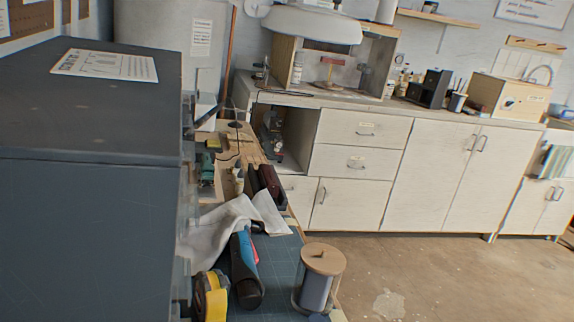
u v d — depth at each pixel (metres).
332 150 2.080
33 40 0.964
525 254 2.647
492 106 2.279
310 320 0.614
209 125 1.522
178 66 0.454
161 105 0.296
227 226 0.840
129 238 0.225
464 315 1.952
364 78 2.347
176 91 0.343
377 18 2.023
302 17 0.564
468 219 2.544
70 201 0.207
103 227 0.218
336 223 2.299
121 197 0.213
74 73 0.334
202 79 1.829
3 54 0.803
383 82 2.130
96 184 0.206
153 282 0.242
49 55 0.391
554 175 2.482
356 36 0.596
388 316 1.852
